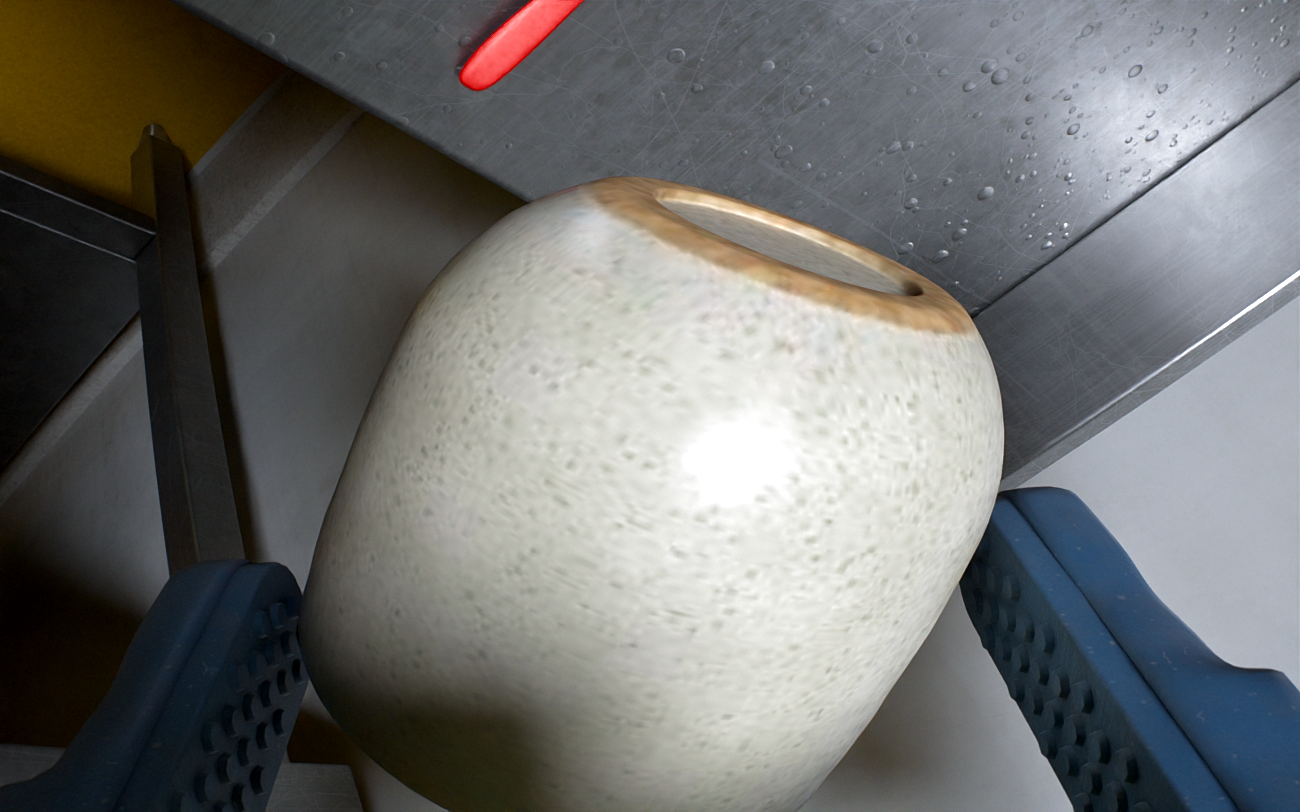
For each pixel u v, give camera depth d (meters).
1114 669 0.077
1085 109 0.377
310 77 0.263
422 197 0.895
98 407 1.166
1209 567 0.429
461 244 0.835
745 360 0.074
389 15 0.256
